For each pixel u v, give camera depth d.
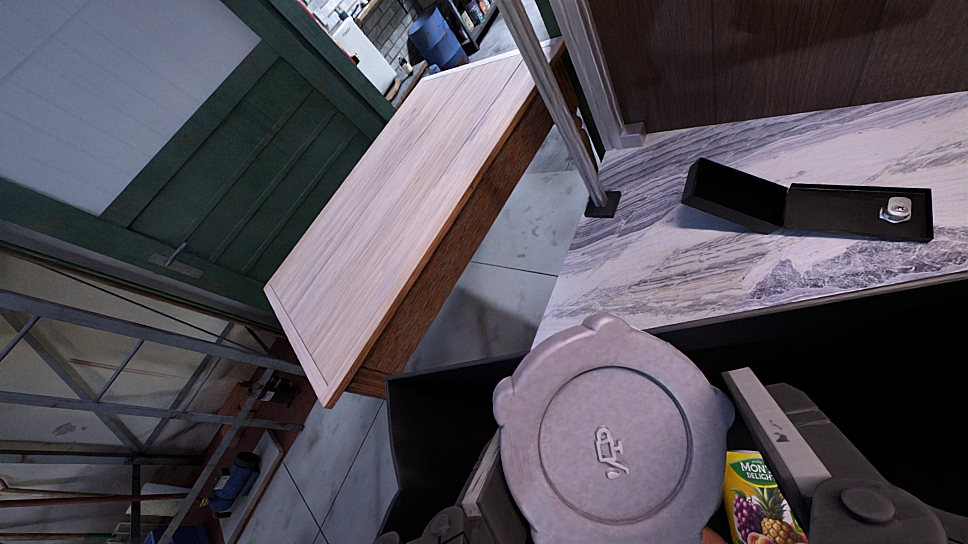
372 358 0.786
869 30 0.396
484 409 0.396
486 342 1.487
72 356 1.911
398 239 0.883
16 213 1.067
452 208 0.810
